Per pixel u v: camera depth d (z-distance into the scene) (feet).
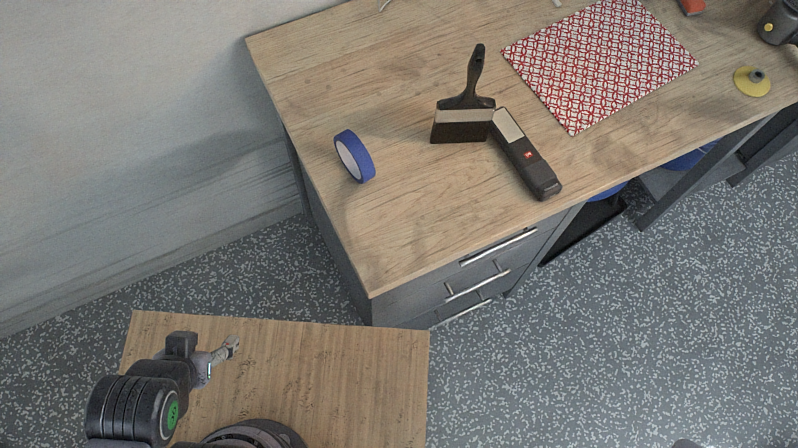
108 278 6.002
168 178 5.004
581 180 3.560
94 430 1.494
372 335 3.681
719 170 6.552
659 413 5.910
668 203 5.998
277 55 3.859
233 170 5.354
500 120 3.589
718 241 6.649
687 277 6.475
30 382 5.872
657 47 3.947
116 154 4.434
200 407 3.489
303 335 3.670
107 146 4.312
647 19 4.039
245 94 4.516
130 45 3.616
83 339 6.051
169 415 1.557
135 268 6.050
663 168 6.542
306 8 4.023
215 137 4.810
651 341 6.191
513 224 3.438
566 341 6.170
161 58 3.822
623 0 4.099
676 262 6.539
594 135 3.684
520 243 4.411
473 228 3.422
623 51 3.925
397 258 3.340
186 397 1.751
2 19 3.079
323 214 5.102
